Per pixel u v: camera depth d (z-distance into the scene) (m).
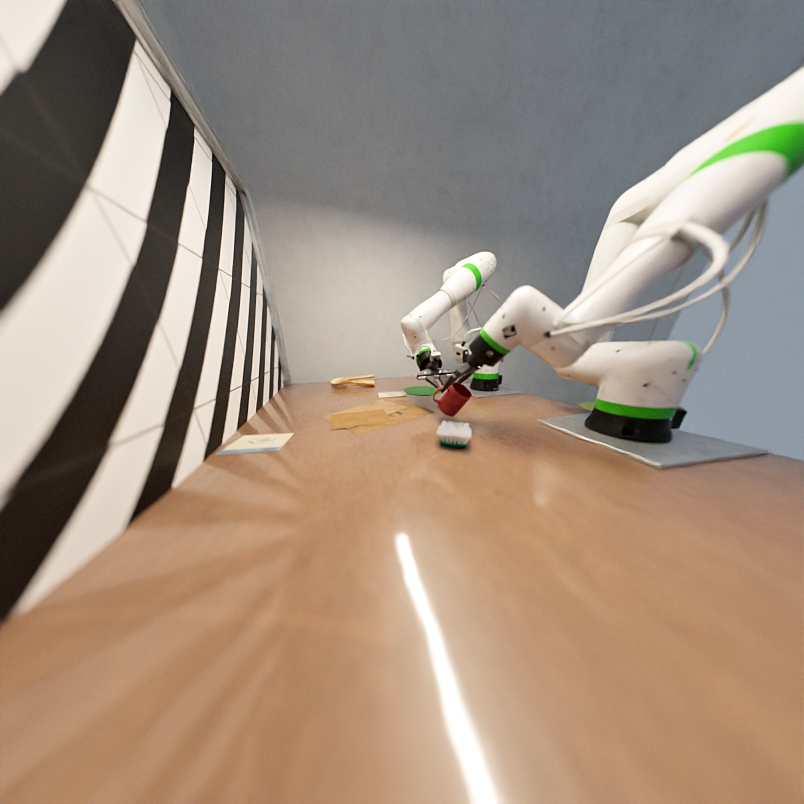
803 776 0.208
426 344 0.944
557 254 2.042
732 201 0.477
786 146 0.465
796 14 2.052
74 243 0.388
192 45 1.212
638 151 1.992
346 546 0.327
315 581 0.286
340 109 1.376
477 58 1.517
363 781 0.181
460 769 0.184
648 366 0.581
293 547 0.330
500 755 0.189
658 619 0.268
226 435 0.676
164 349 0.493
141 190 0.539
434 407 0.953
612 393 0.639
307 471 0.507
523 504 0.405
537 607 0.263
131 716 0.219
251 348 0.952
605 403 0.658
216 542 0.347
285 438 0.668
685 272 2.516
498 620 0.251
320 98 1.345
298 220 1.429
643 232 0.525
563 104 1.729
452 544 0.328
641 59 1.813
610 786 0.187
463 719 0.199
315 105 1.345
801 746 0.219
